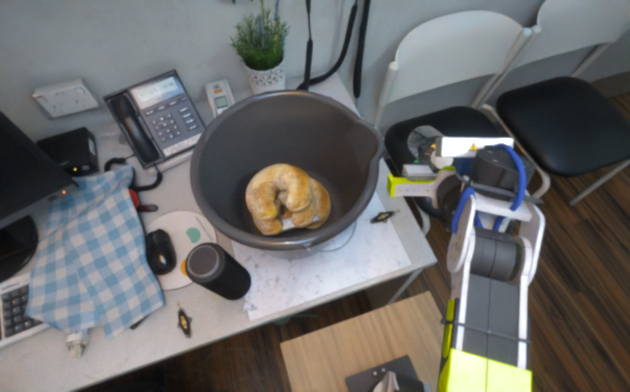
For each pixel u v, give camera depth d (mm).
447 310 349
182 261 787
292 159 854
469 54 1132
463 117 1296
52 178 745
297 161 859
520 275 339
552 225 1592
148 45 838
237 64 966
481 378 300
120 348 704
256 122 739
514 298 331
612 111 1291
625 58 1648
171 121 891
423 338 741
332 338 745
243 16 855
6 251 794
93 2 723
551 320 1392
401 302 778
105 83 885
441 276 1488
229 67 966
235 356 1352
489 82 1275
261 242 547
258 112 723
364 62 1116
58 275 749
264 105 715
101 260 757
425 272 1498
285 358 728
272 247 547
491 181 372
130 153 943
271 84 904
